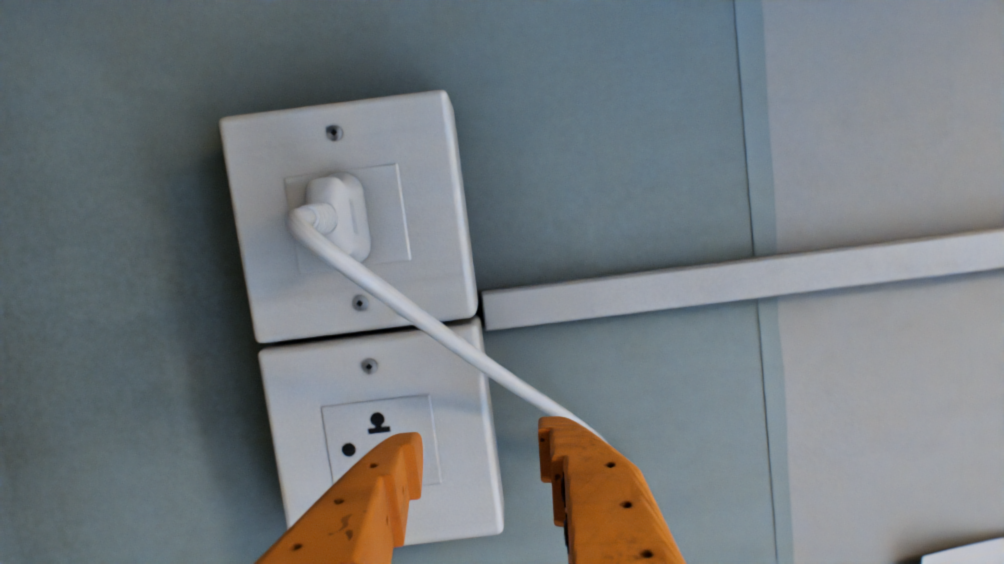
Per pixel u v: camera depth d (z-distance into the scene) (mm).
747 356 263
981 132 253
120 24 248
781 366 263
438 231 227
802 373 264
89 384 264
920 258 249
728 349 263
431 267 229
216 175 255
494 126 252
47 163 254
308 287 230
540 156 254
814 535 272
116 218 256
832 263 249
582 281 252
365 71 250
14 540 272
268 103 251
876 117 252
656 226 257
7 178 255
